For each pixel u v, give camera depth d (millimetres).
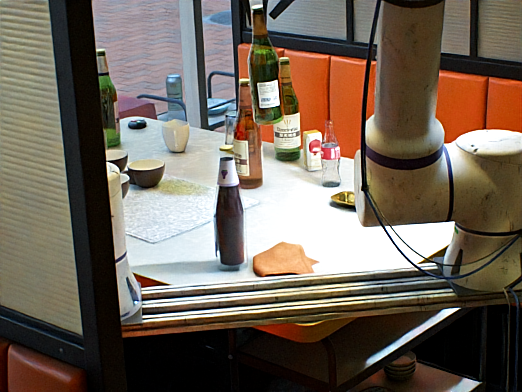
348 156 3945
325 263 2630
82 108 1731
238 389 2688
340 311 2363
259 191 3100
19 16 1782
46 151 1832
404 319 2781
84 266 1817
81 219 1789
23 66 1811
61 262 1889
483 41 3567
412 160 2248
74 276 1880
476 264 2371
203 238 2803
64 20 1684
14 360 1972
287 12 4017
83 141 1745
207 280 2570
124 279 2326
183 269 2633
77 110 1725
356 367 2568
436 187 2307
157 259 2694
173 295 2455
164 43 8420
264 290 2477
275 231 2826
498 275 2358
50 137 1816
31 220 1909
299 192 3080
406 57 2137
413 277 2507
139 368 3045
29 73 1805
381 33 2148
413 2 2067
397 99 2194
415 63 2143
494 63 3551
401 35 2113
